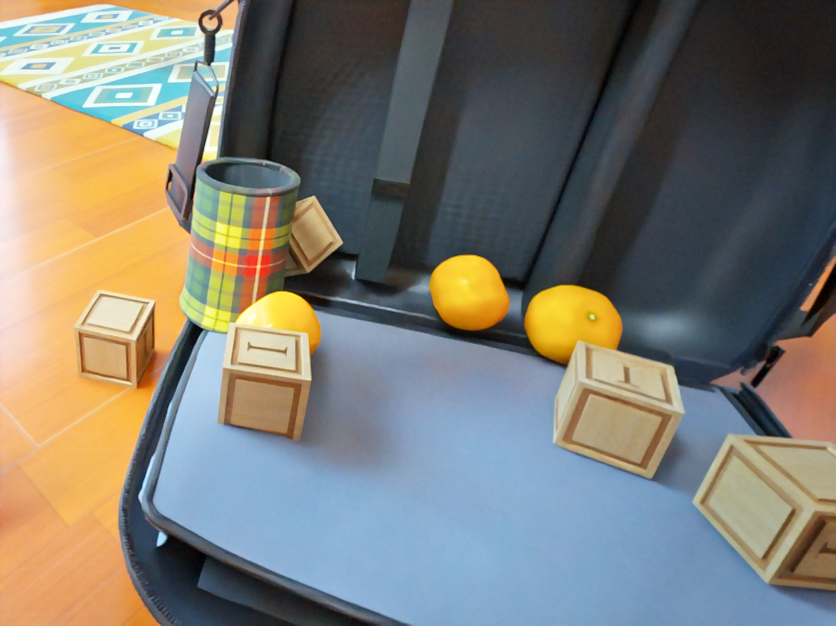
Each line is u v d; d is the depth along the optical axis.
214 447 0.351
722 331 0.472
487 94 0.469
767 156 0.433
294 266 0.522
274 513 0.314
